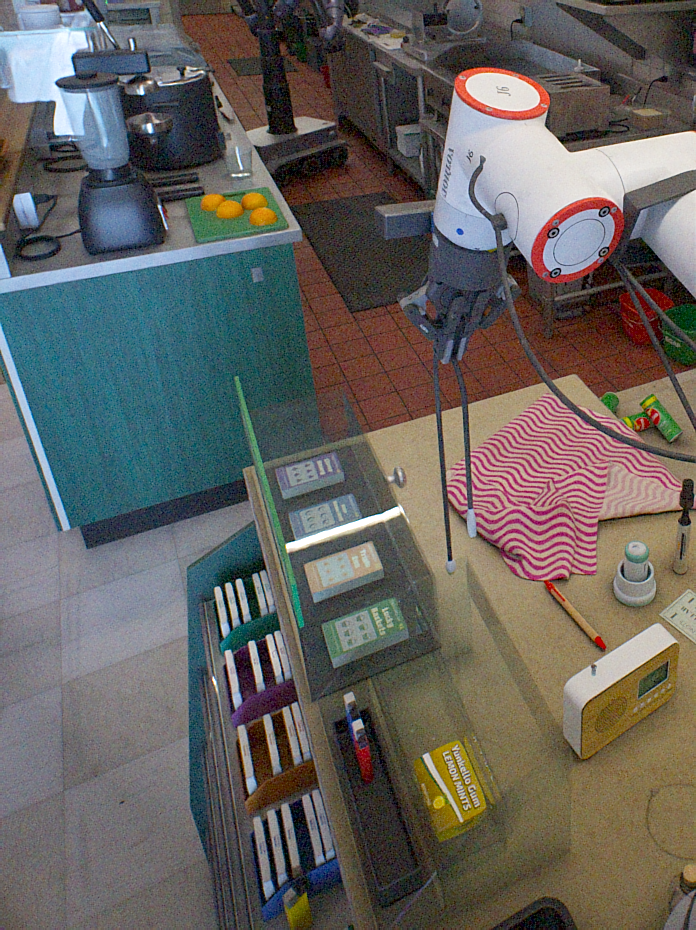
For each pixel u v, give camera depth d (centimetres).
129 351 224.9
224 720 120.7
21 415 218.0
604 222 60.1
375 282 404.3
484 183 63.0
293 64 871.9
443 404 312.4
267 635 126.9
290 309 242.8
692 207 60.7
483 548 123.2
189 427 242.2
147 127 244.1
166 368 231.8
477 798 82.1
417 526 127.2
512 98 65.6
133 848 168.6
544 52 437.9
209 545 245.1
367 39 521.7
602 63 406.4
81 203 211.8
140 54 238.4
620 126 343.7
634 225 61.1
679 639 108.8
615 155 62.8
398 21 551.9
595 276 415.3
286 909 93.6
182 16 1163.8
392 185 534.5
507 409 155.6
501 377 329.9
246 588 139.2
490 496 131.4
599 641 107.3
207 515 256.6
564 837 86.1
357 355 343.7
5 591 228.4
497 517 124.1
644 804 89.3
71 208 246.2
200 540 246.9
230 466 253.8
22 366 213.2
